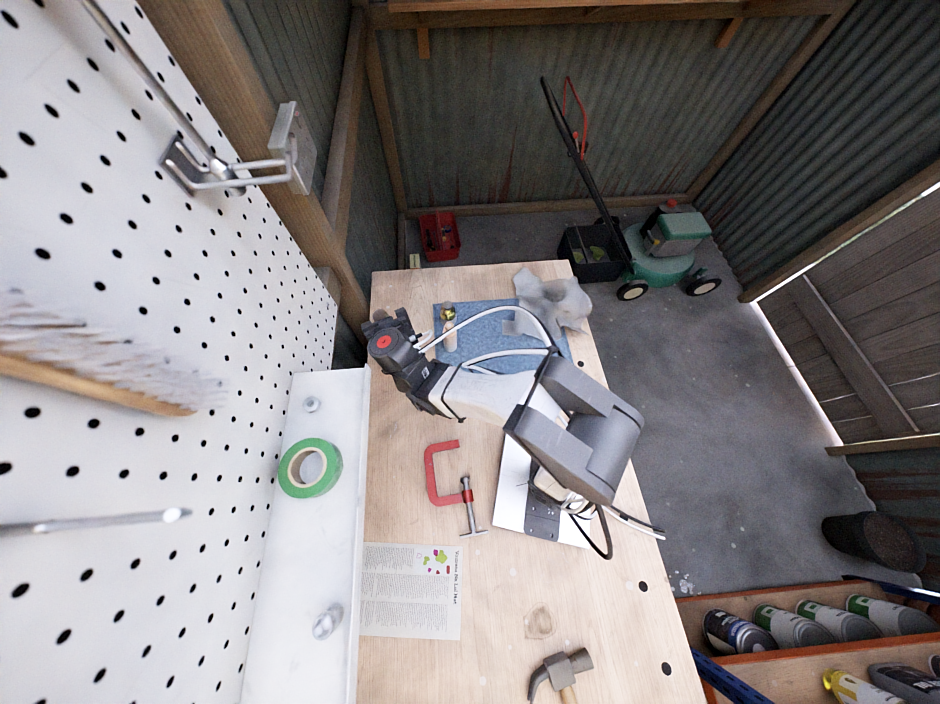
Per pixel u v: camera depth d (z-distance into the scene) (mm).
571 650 526
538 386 292
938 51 1146
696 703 498
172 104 194
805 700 756
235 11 484
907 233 1261
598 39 1425
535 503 598
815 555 1328
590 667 497
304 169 449
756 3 1279
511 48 1423
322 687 252
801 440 1541
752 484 1451
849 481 1458
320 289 474
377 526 605
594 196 1284
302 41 732
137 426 184
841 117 1423
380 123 1624
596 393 273
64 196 157
